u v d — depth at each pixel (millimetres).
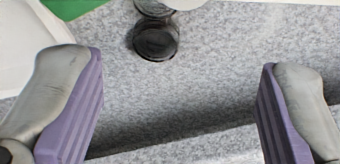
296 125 80
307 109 83
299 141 77
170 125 418
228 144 292
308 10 305
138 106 394
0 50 332
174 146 308
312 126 79
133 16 309
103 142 442
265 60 346
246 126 295
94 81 90
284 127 80
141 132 428
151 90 375
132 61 346
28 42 326
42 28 315
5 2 296
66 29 309
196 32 321
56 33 286
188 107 395
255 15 308
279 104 85
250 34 323
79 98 81
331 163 72
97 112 96
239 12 306
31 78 84
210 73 358
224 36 325
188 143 305
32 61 338
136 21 313
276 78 92
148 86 371
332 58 344
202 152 296
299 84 90
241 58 344
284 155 76
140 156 315
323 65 350
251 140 287
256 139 285
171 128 422
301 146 76
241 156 284
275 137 83
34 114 73
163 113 402
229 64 349
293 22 314
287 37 326
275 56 342
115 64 349
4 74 341
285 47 334
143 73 358
